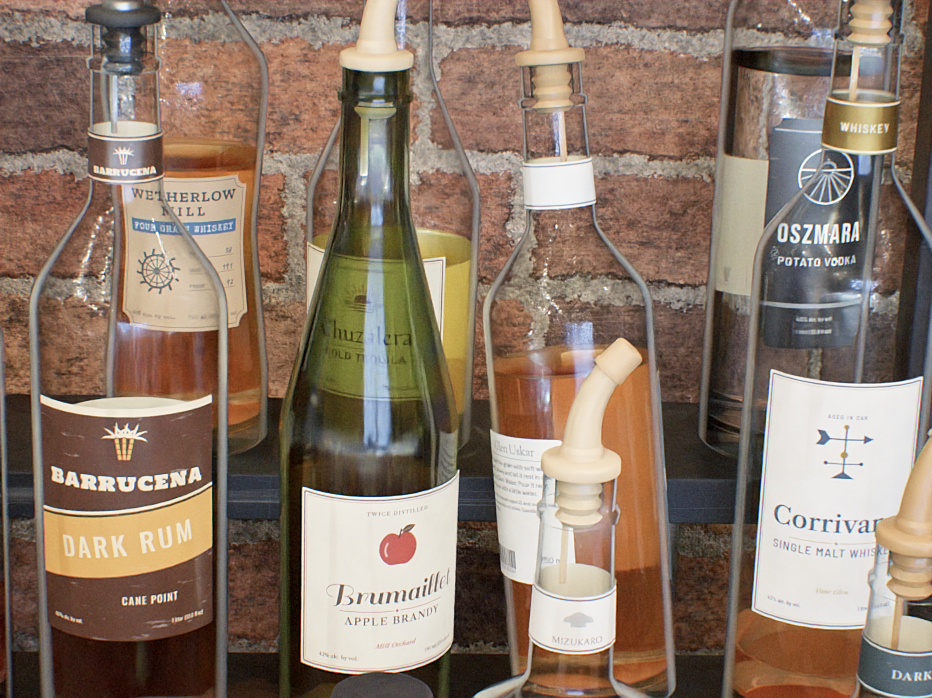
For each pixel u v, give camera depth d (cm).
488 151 118.2
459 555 125.6
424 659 92.2
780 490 90.5
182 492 88.4
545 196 91.8
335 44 115.9
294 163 117.8
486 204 119.1
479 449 104.7
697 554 126.4
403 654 91.4
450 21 115.9
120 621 89.2
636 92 117.6
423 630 91.7
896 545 79.3
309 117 117.1
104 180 86.3
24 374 120.8
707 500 100.1
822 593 91.0
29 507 98.5
